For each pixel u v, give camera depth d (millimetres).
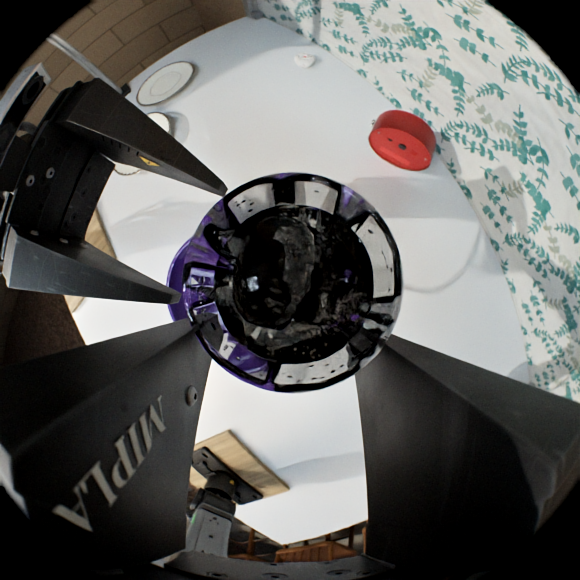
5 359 1396
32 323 1286
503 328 391
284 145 398
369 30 234
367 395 73
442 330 400
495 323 392
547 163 146
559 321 241
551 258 225
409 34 183
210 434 433
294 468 428
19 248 55
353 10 201
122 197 418
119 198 418
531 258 281
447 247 392
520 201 247
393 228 396
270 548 1268
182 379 59
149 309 425
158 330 61
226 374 423
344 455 421
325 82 385
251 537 998
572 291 188
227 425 429
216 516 260
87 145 89
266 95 393
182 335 60
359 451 419
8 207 54
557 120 74
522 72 72
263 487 422
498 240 358
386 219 396
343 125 390
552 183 156
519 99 119
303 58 371
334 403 416
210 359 88
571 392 197
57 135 61
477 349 397
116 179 417
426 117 331
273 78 390
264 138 399
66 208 97
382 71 319
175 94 401
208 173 104
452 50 150
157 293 106
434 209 390
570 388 203
